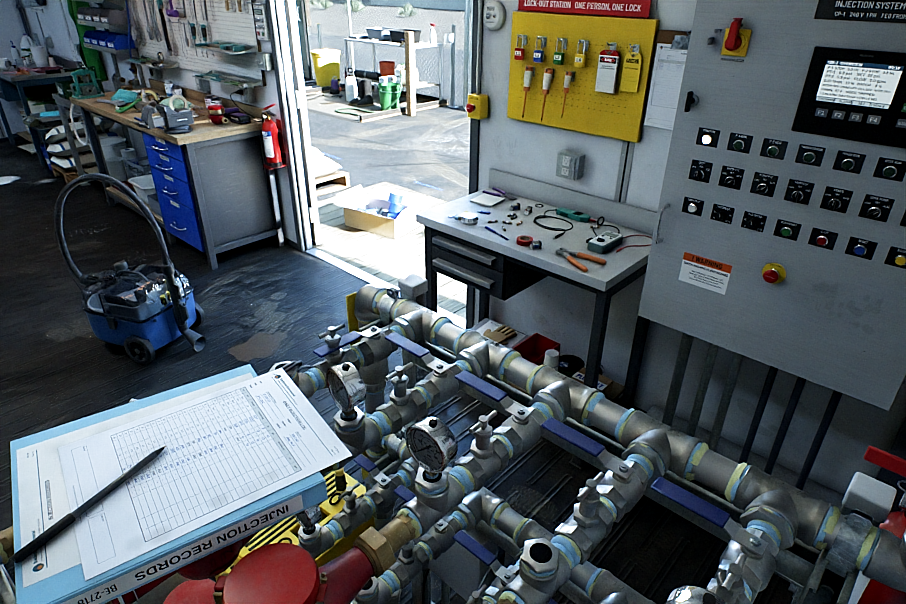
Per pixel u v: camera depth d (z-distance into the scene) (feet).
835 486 7.173
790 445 7.381
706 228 5.899
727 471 2.631
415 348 3.299
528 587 2.127
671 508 3.134
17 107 22.507
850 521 2.349
